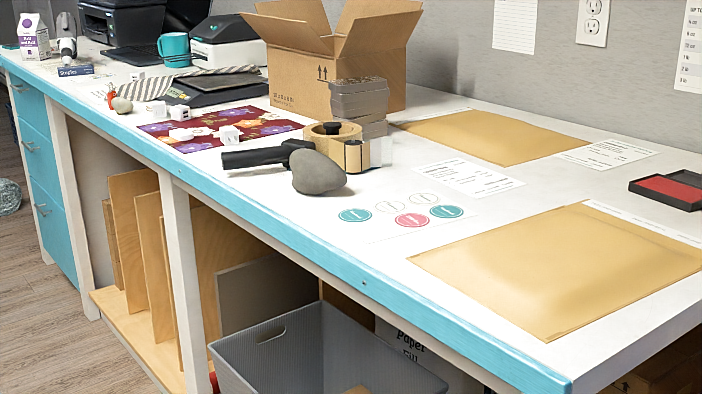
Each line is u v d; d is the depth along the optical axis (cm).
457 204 104.4
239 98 168.7
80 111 172.1
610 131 139.8
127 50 233.1
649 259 83.0
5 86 616.4
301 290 212.0
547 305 74.2
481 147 127.4
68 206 229.3
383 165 122.2
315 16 168.2
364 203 105.6
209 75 177.1
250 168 122.1
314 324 177.7
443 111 154.8
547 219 94.4
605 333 71.4
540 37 148.0
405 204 104.6
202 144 135.4
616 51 134.5
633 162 121.0
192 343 162.3
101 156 237.6
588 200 104.5
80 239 234.1
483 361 72.1
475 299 78.1
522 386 68.3
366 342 165.0
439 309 76.7
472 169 119.0
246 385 145.6
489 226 97.0
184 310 159.8
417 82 182.7
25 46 225.3
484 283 79.8
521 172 117.4
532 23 148.7
